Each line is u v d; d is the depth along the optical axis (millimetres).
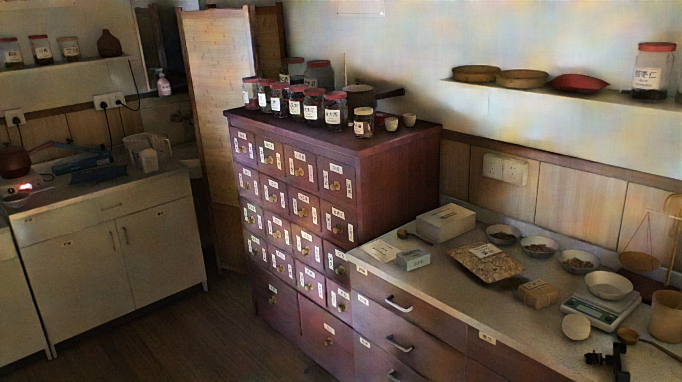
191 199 3015
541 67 1738
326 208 2123
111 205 2716
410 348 1790
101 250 2742
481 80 1768
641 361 1318
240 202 2727
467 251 1757
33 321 2607
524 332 1446
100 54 2896
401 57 2201
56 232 2570
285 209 2382
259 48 2872
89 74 2995
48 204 2504
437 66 2069
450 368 1679
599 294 1488
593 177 1705
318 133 2086
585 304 1502
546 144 1805
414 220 2142
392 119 2085
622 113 1582
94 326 2824
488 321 1499
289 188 2302
